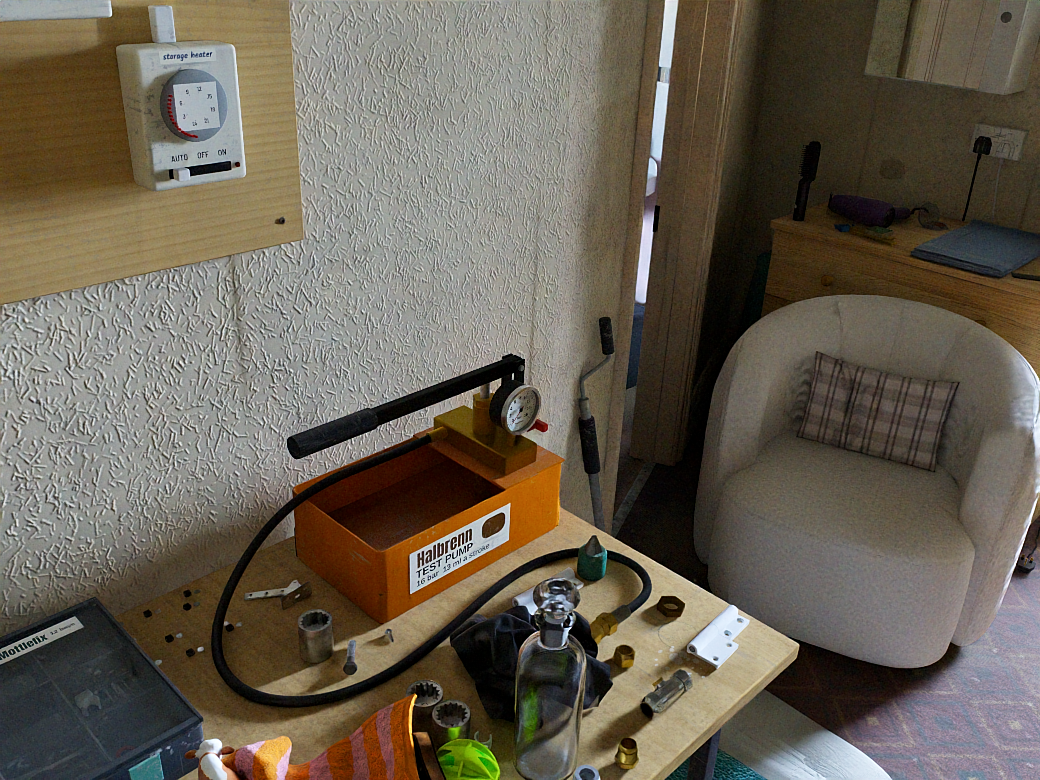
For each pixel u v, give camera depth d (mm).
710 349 3477
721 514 2385
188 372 1157
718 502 2504
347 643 1139
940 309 2498
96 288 1039
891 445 2398
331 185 1213
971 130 2922
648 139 1882
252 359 1218
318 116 1164
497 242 1468
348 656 1105
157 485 1181
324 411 1335
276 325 1226
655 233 2843
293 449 1093
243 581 1235
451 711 1001
